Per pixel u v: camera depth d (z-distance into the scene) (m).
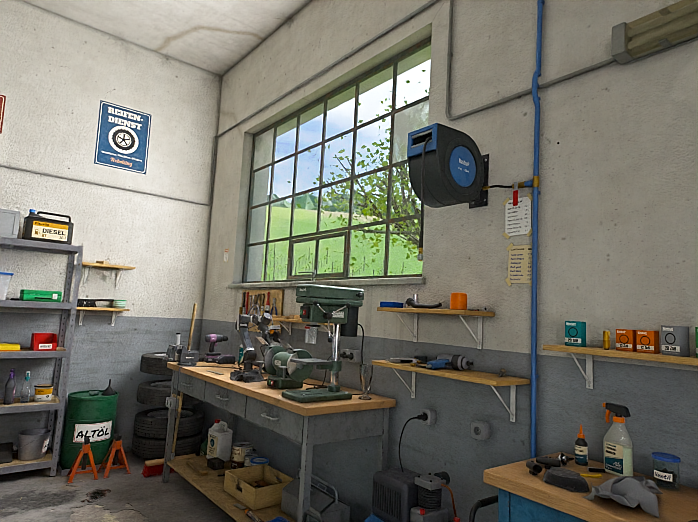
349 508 2.745
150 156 4.775
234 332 4.390
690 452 1.635
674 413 1.680
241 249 4.611
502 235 2.287
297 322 3.313
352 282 3.078
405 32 2.988
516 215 2.234
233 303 4.476
